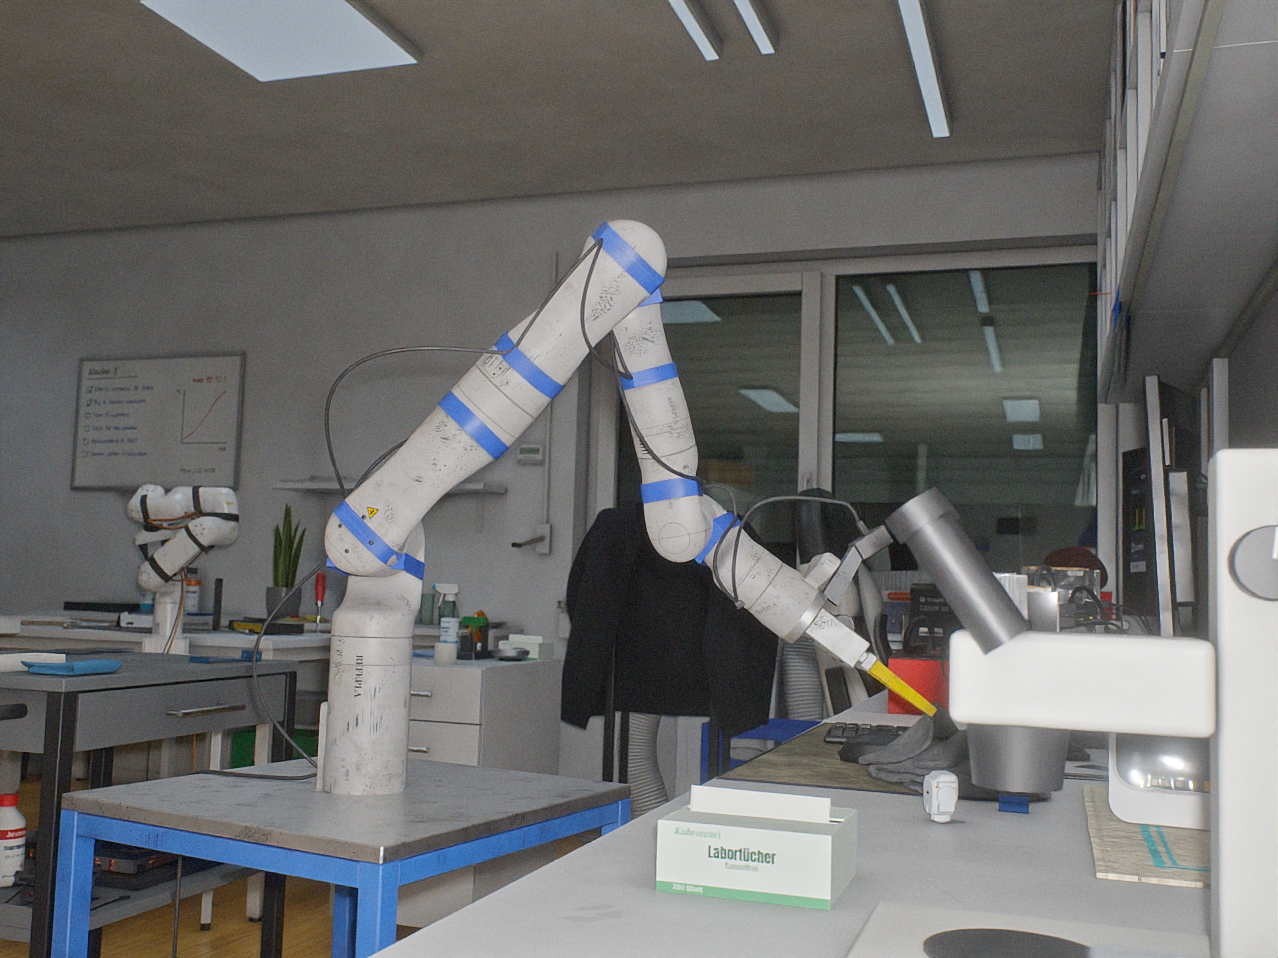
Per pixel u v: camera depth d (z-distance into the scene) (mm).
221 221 5776
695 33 3554
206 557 5637
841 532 3826
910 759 1412
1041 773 667
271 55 3844
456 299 5343
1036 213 4595
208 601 5613
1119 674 651
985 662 673
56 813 1798
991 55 3763
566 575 5067
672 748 4860
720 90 4090
